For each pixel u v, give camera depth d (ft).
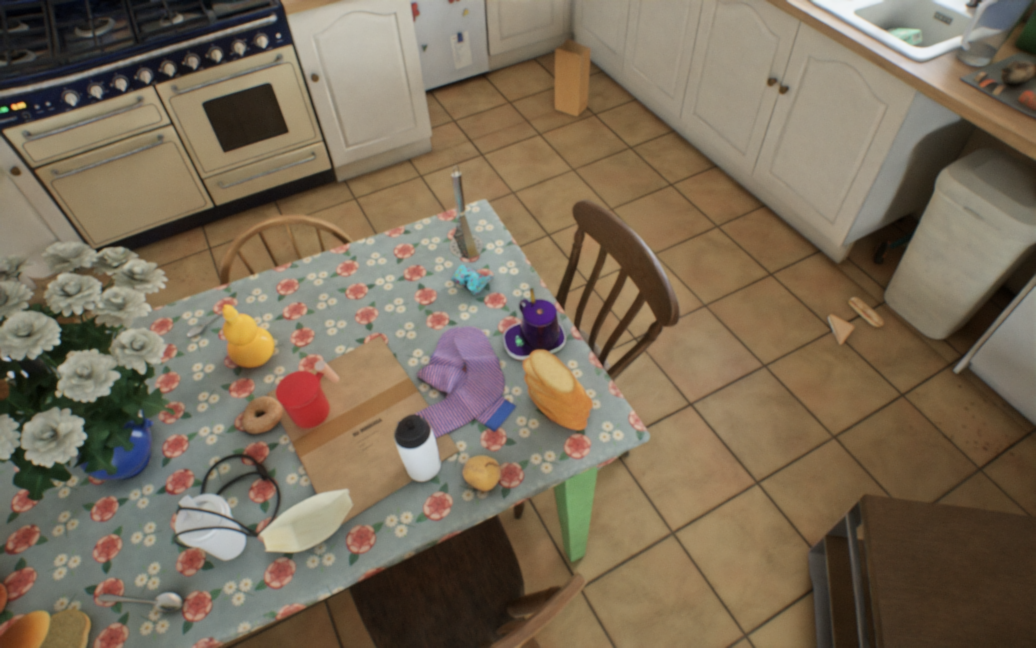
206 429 4.582
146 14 7.954
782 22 7.809
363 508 4.159
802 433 7.184
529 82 11.967
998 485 6.705
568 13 12.002
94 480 4.340
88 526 4.129
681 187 9.938
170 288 8.865
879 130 7.201
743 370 7.742
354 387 4.758
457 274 5.418
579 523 5.558
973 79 6.358
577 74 10.609
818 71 7.629
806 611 5.989
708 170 10.179
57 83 6.984
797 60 7.843
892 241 9.061
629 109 11.318
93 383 3.162
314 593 3.842
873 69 6.952
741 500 6.708
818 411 7.356
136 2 8.193
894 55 6.715
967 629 4.521
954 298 7.352
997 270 6.787
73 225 8.535
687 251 9.052
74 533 4.100
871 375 7.646
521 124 11.132
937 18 7.467
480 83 11.992
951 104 6.247
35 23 7.871
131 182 8.441
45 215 8.155
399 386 4.751
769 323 8.189
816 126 7.993
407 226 5.894
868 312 8.113
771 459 6.994
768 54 8.218
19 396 3.658
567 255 9.076
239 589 3.864
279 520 4.052
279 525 4.058
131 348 3.340
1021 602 4.632
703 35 9.144
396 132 9.955
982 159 6.875
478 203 6.076
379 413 4.608
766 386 7.589
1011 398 7.277
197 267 9.110
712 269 8.816
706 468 6.945
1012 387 6.919
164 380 4.863
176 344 5.081
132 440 4.168
